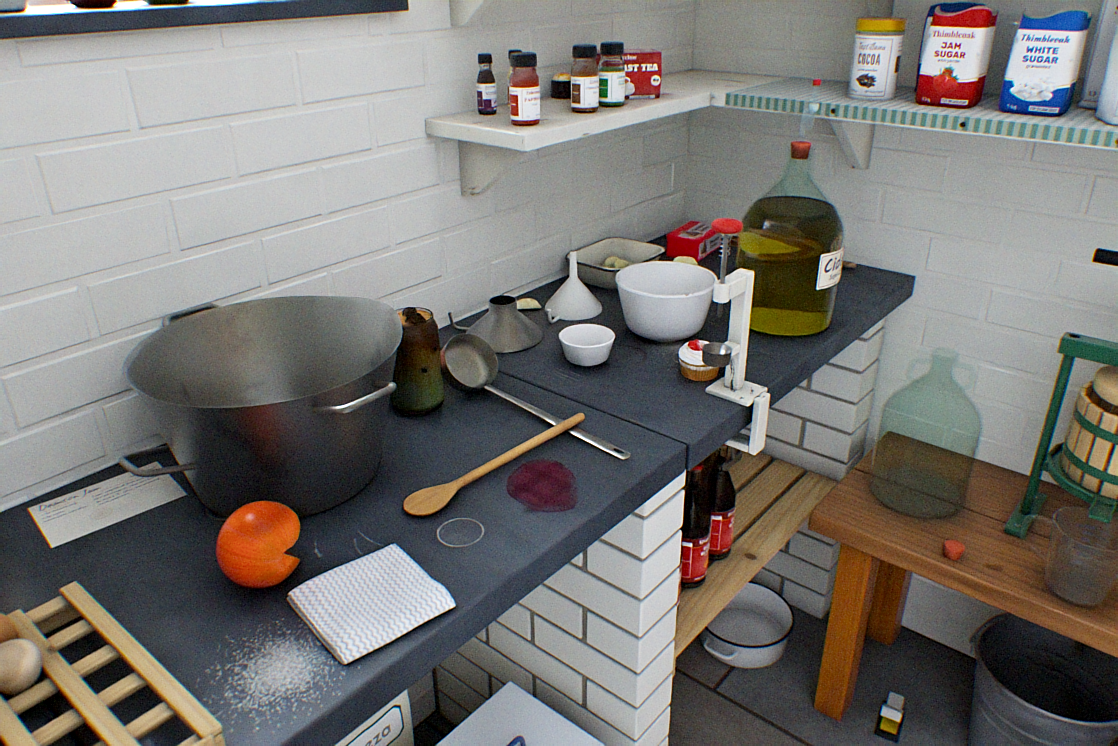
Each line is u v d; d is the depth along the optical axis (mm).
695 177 1966
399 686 805
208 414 876
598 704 1407
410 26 1271
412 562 900
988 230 1593
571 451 1121
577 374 1326
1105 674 1621
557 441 1144
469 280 1523
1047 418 1478
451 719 1771
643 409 1222
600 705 1404
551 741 1371
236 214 1140
